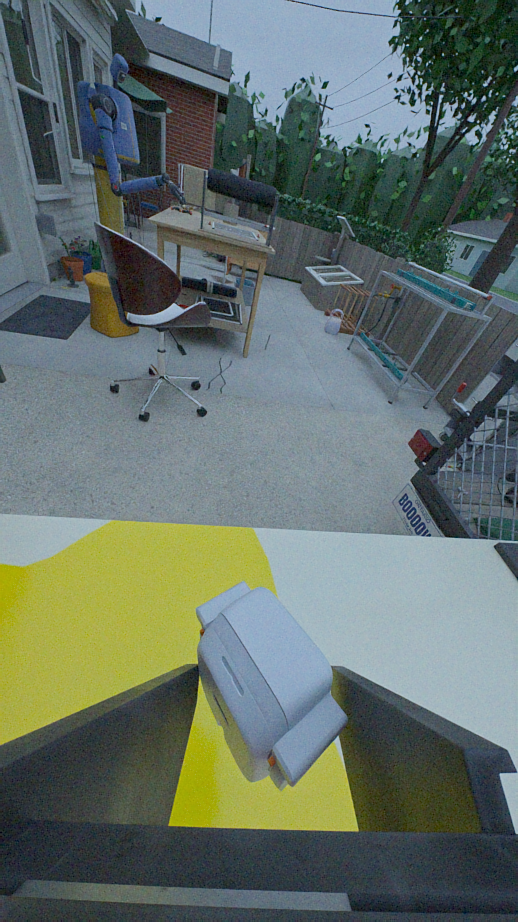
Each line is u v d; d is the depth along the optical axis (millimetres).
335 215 9148
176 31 6849
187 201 3103
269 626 77
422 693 257
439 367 2901
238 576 298
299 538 349
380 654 274
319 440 1995
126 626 245
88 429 1580
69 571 266
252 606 82
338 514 1537
